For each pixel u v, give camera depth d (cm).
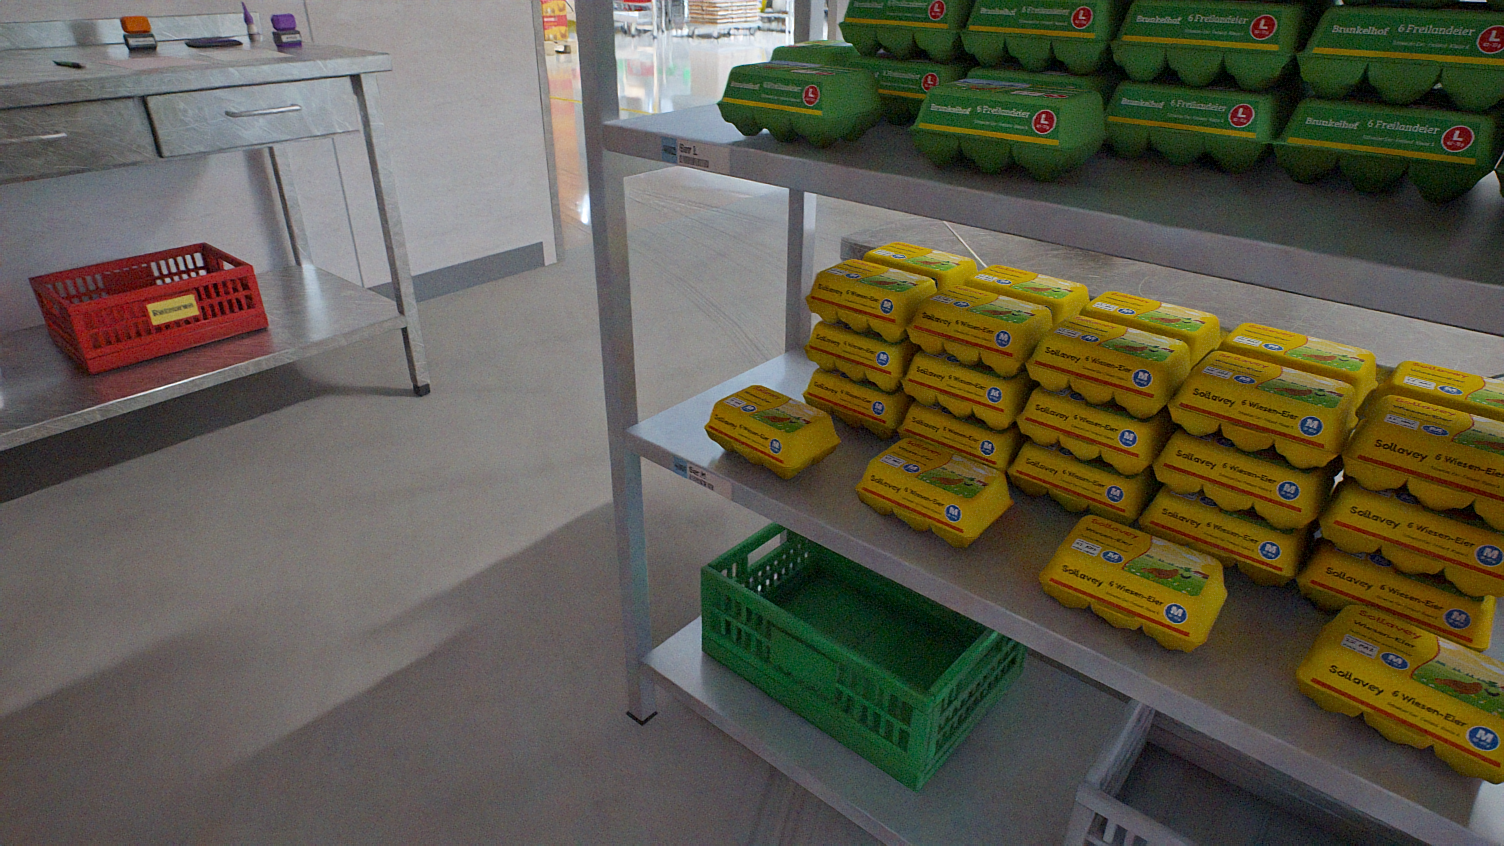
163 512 199.4
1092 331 97.1
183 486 209.0
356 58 205.9
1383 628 75.6
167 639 163.1
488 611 170.5
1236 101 76.9
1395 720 71.0
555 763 138.9
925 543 97.8
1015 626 87.9
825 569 156.8
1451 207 70.3
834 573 155.6
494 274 337.5
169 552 186.4
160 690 152.0
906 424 112.7
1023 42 86.5
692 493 207.7
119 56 201.7
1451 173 68.7
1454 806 68.2
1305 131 74.0
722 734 144.2
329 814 130.5
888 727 126.1
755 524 196.7
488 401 248.9
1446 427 78.0
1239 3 74.6
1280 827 112.1
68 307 195.7
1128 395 91.9
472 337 289.3
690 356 277.0
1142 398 90.7
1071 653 84.6
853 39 99.0
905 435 113.3
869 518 102.0
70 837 126.9
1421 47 67.2
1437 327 109.4
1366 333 107.6
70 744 141.6
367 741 142.5
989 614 89.5
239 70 188.6
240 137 194.5
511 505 202.8
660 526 195.8
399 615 169.3
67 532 192.5
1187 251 65.1
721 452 115.2
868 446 116.8
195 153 190.8
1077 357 94.5
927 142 80.3
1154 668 81.0
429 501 204.0
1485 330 55.3
